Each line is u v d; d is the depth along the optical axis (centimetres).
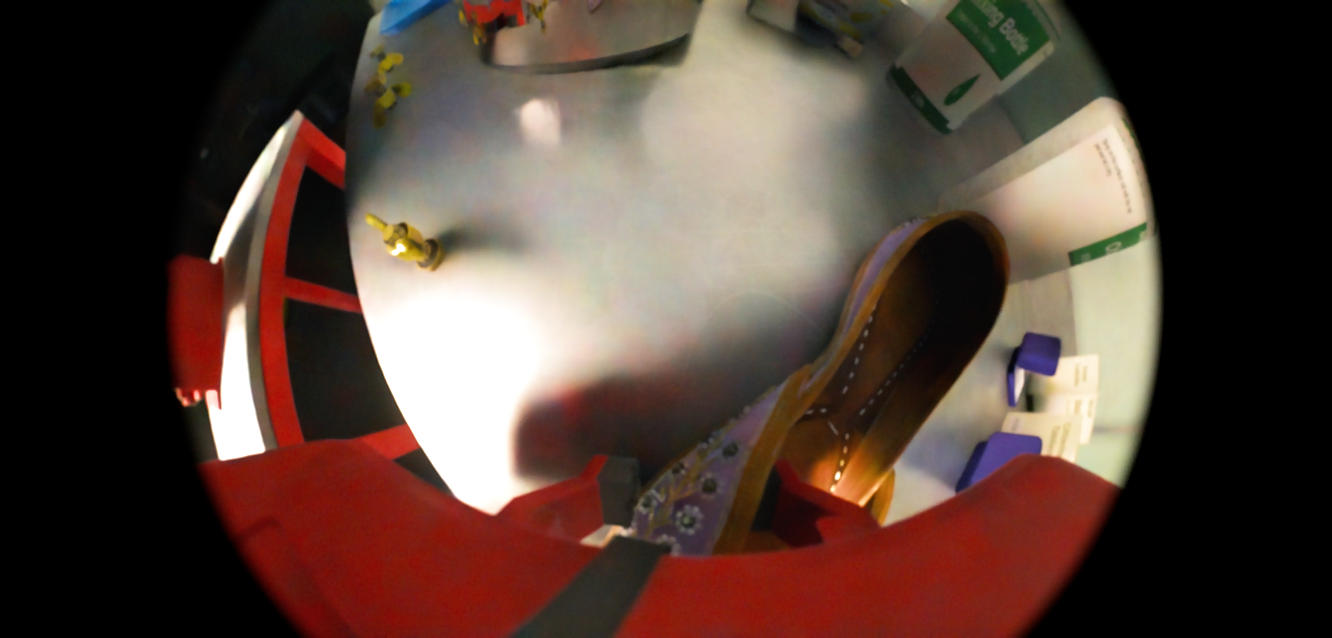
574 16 7.8
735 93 12.4
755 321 10.2
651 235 10.3
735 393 9.6
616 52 10.4
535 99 11.0
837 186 12.0
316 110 67.1
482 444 8.2
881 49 19.0
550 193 10.2
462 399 8.4
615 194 10.5
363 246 8.6
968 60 7.0
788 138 12.2
